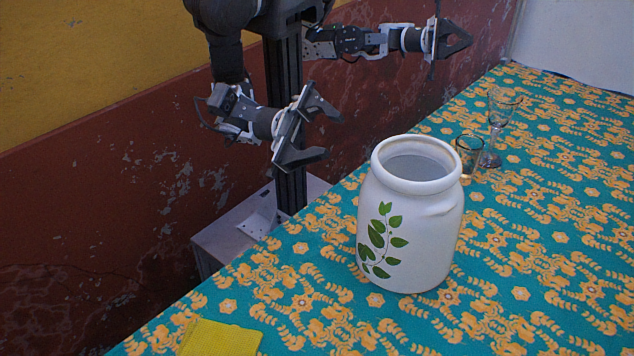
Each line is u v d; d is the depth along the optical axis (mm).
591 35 1315
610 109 1269
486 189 1024
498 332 754
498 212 968
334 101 1760
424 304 798
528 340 741
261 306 802
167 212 1358
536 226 935
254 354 722
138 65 1113
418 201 712
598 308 784
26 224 1047
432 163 820
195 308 801
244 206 1446
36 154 998
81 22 973
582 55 1358
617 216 951
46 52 946
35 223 1063
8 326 1120
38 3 897
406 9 1868
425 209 709
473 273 847
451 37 2284
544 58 1436
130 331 1451
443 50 994
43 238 1094
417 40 1013
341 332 760
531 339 742
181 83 1204
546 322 766
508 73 1440
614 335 744
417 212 711
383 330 761
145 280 1407
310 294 819
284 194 1255
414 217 713
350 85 1796
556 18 1357
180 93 1215
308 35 1150
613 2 1235
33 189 1026
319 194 1482
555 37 1387
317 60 1581
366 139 2072
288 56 1005
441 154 774
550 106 1287
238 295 820
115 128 1116
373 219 750
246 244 1323
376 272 810
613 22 1255
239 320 781
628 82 1315
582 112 1260
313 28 1116
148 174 1248
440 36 990
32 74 943
